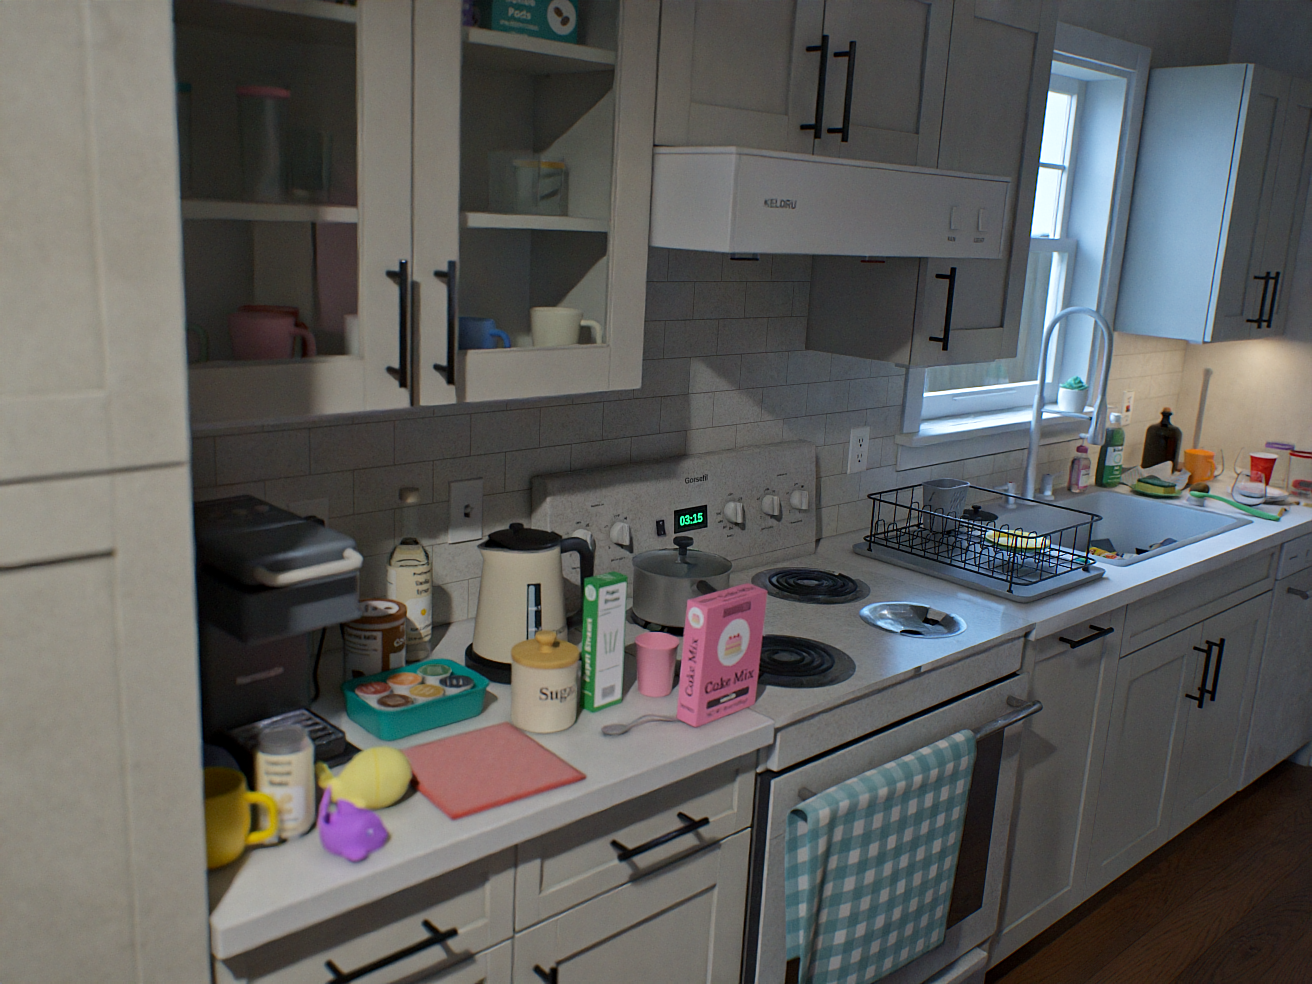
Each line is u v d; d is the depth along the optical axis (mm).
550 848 1560
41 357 1004
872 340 2492
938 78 2272
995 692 2223
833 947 1899
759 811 1848
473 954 1500
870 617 2278
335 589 1496
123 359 1042
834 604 2327
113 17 981
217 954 1216
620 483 2251
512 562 1840
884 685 1963
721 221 1741
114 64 989
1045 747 2509
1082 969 2715
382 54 1489
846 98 2045
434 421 2008
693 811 1747
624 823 1649
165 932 1182
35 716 1061
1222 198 3306
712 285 2394
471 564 2123
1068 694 2533
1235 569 3057
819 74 1991
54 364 1012
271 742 1358
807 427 2693
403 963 1419
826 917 1872
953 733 2146
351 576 1509
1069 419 3416
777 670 1954
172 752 1148
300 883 1292
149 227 1035
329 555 1482
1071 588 2517
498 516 2142
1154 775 2965
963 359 2530
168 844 1165
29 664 1048
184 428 1092
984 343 2573
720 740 1699
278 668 1609
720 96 1906
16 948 1092
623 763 1612
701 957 1834
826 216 1872
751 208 1753
